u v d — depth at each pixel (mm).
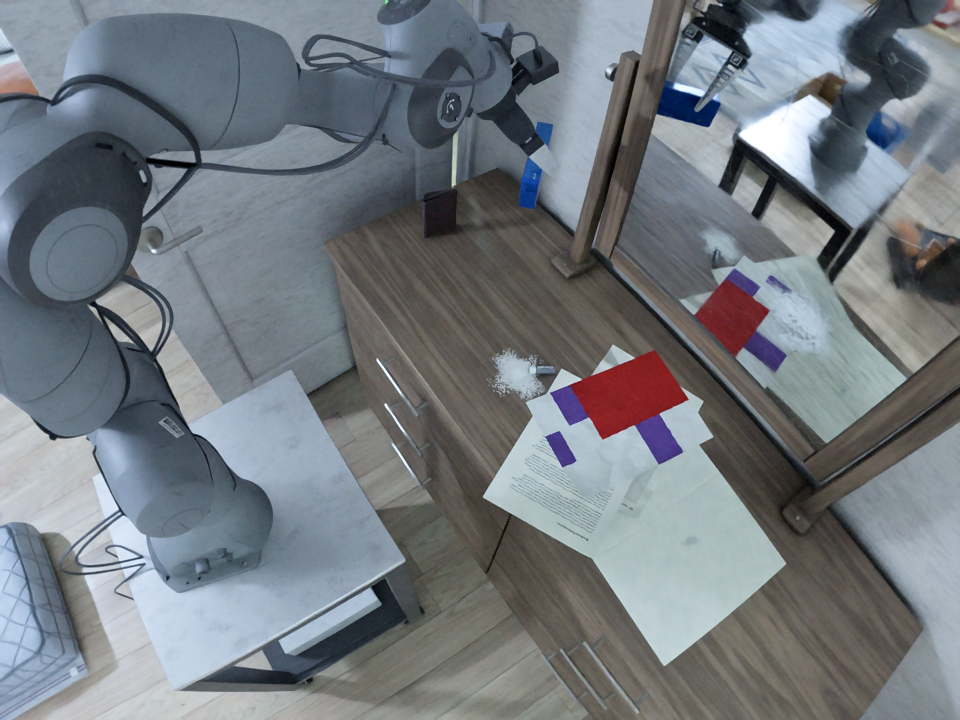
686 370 1078
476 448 976
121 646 1478
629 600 846
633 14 808
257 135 410
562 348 1092
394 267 1181
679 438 998
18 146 278
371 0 1022
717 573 870
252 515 807
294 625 786
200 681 751
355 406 1965
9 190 262
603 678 1047
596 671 1065
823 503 863
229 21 357
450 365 1061
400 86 536
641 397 1040
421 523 1759
